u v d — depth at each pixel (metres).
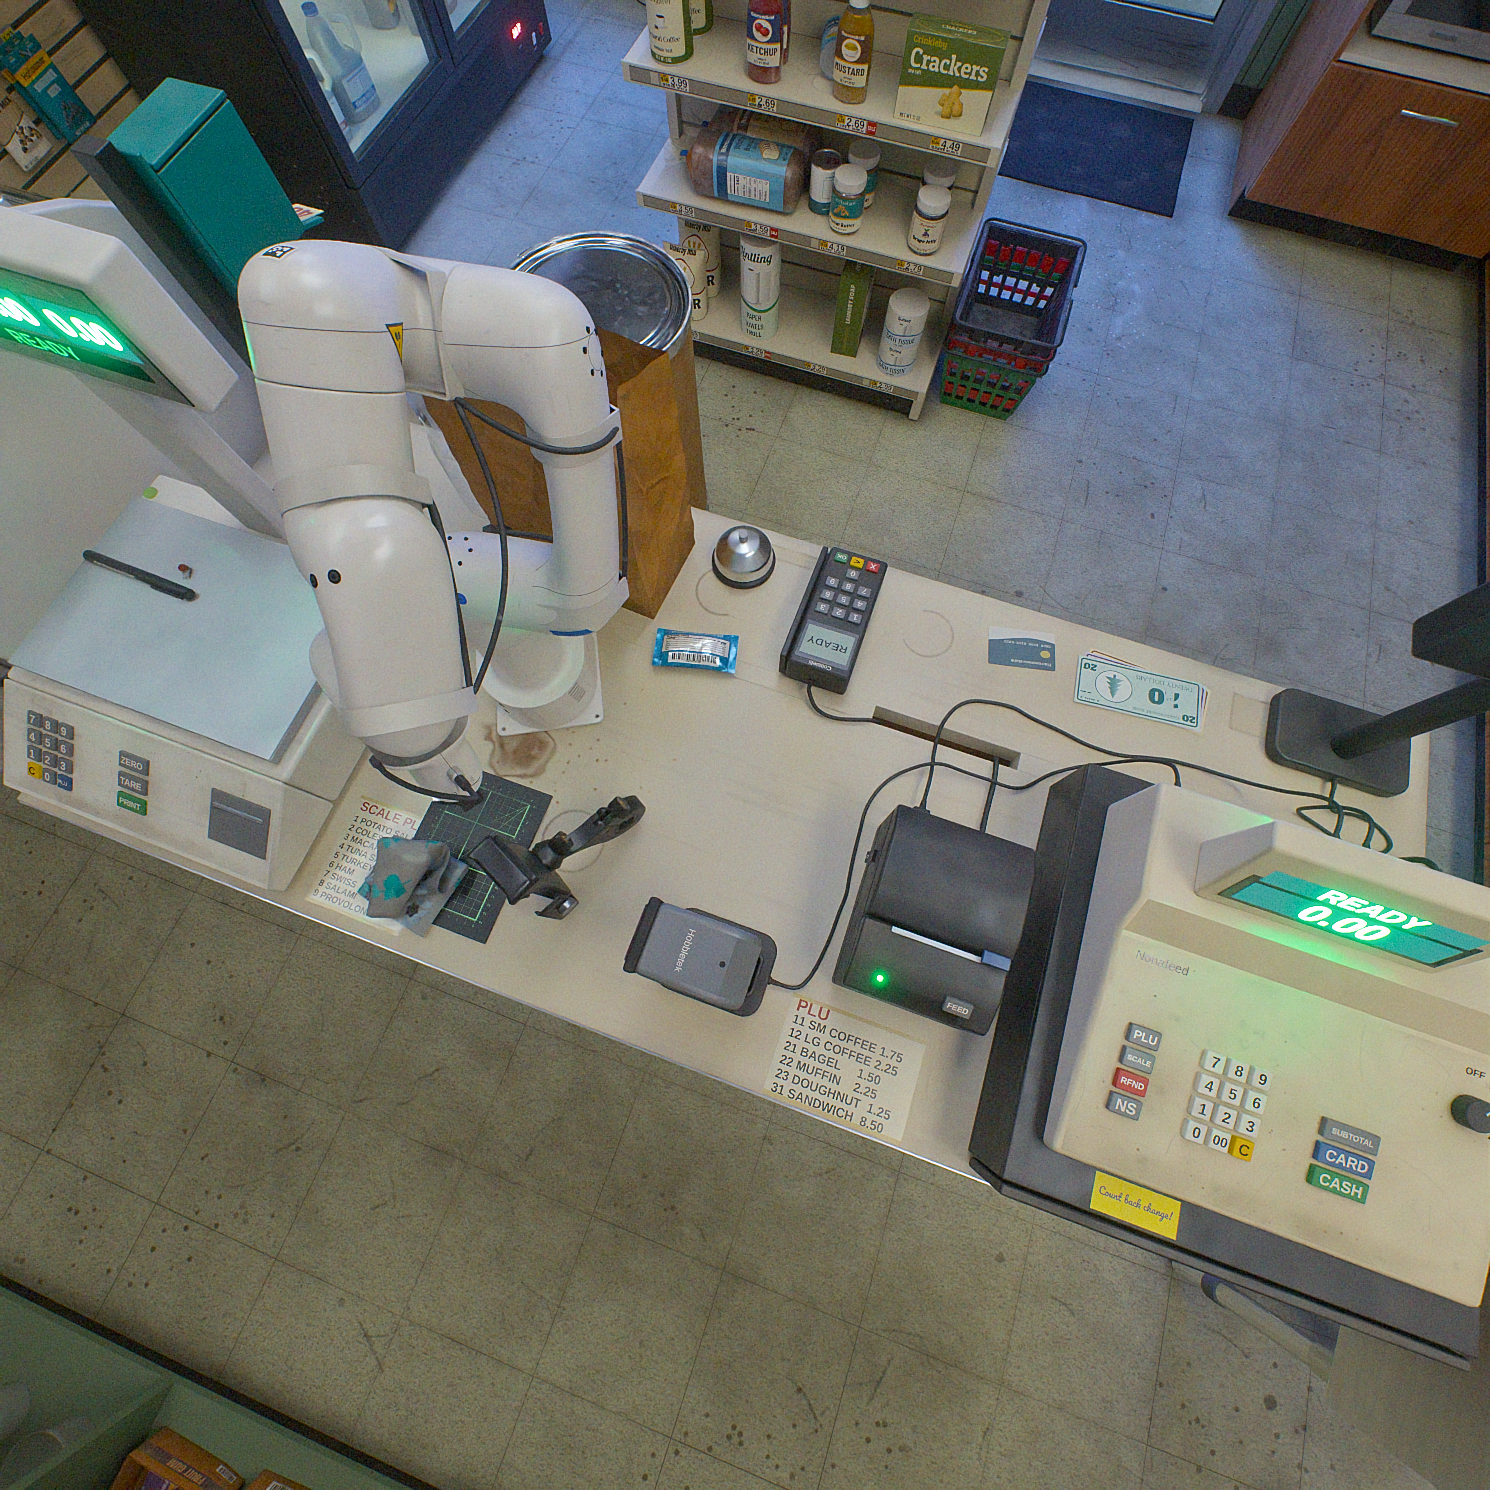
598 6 2.806
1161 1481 1.309
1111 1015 0.577
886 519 2.007
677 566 0.873
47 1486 1.030
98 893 1.652
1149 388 2.172
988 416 2.131
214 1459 1.213
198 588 0.738
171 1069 1.530
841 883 0.762
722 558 0.854
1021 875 0.632
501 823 0.778
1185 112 2.612
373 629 0.401
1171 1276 1.417
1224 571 1.959
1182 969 0.578
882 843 0.685
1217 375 2.192
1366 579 1.954
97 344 0.500
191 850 0.725
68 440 0.743
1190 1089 0.565
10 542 0.723
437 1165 1.474
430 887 0.728
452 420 0.646
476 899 0.751
